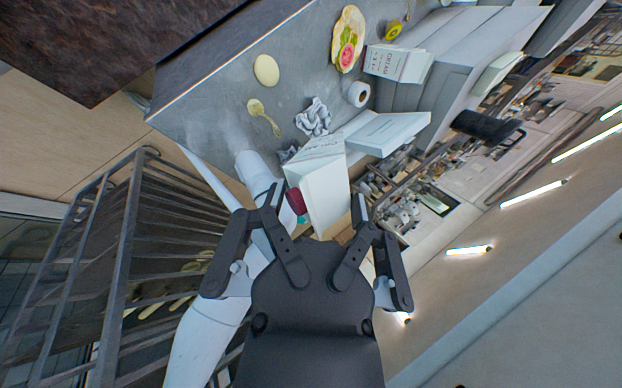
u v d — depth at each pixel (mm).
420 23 530
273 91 419
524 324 1399
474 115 521
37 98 649
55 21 420
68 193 898
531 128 5721
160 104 334
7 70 578
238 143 462
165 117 331
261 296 80
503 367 1243
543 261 1661
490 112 2729
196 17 546
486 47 382
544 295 1490
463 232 4906
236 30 459
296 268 86
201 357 197
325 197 136
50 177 817
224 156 465
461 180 5672
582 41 3118
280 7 417
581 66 5860
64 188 875
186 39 566
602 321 1066
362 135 578
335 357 54
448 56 407
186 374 188
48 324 511
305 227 3495
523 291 1625
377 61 468
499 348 1379
